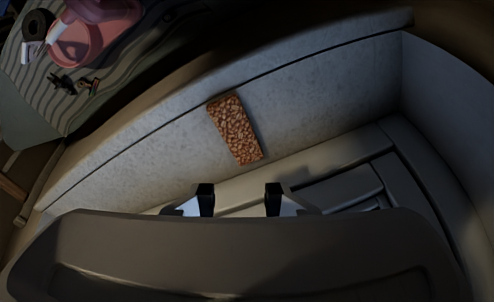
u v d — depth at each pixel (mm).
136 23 304
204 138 280
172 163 314
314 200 254
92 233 72
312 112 252
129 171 322
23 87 340
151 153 295
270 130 275
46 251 58
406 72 178
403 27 138
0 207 886
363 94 226
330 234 65
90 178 329
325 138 290
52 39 173
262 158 299
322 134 283
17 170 1123
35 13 199
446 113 128
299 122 265
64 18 153
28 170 1233
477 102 68
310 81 216
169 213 97
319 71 205
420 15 135
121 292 50
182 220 80
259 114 254
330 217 74
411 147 199
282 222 75
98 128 571
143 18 299
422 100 169
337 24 157
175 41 347
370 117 256
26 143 486
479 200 89
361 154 243
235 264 58
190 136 276
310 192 264
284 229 71
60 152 854
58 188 348
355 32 160
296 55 191
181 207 105
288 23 315
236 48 339
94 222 79
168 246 67
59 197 382
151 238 70
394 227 60
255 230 72
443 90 119
